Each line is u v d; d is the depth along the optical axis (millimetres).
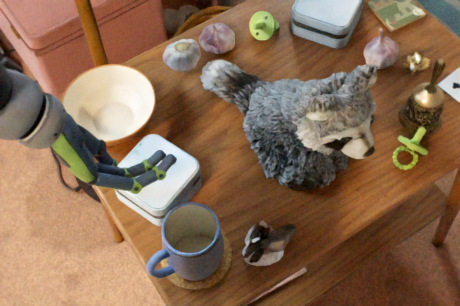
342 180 998
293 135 910
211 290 915
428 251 1486
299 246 945
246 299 909
